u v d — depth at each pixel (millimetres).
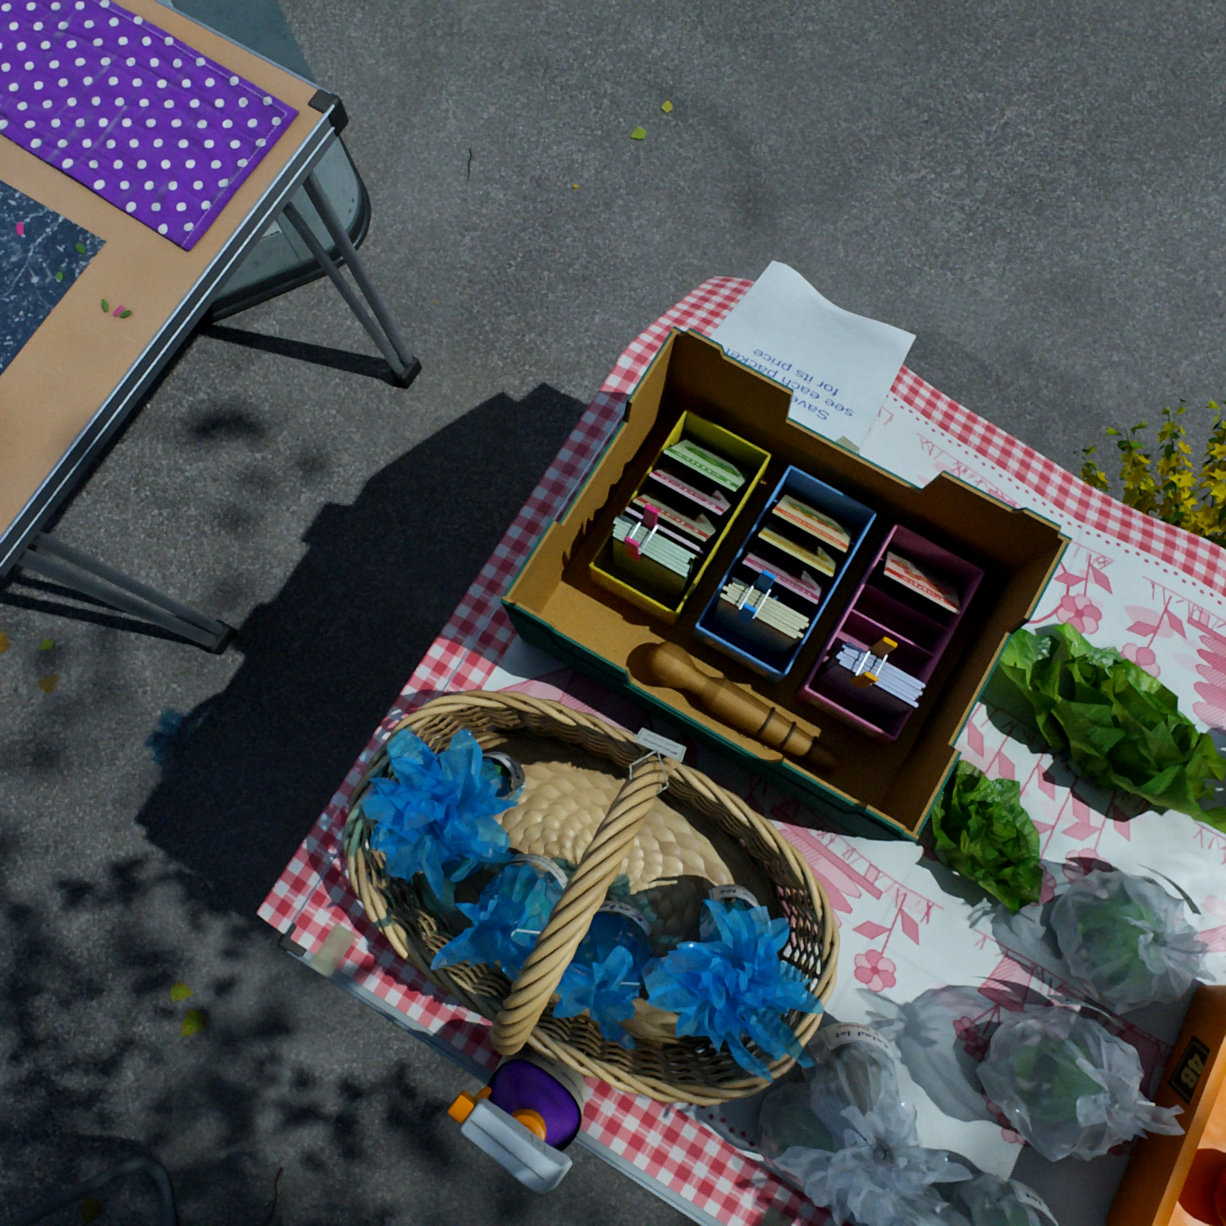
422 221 1933
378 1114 1597
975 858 957
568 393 1857
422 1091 1604
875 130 1972
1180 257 1912
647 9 2033
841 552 1048
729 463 1058
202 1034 1623
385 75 2002
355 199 1859
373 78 2001
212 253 1145
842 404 1155
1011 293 1897
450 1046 965
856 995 972
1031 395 1853
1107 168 1953
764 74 2000
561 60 2008
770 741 998
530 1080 845
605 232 1927
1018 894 985
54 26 1206
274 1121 1595
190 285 1137
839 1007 970
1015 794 1011
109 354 1119
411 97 1991
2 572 1100
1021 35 2017
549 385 1860
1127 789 975
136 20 1206
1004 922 986
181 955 1649
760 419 1003
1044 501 1136
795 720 1022
